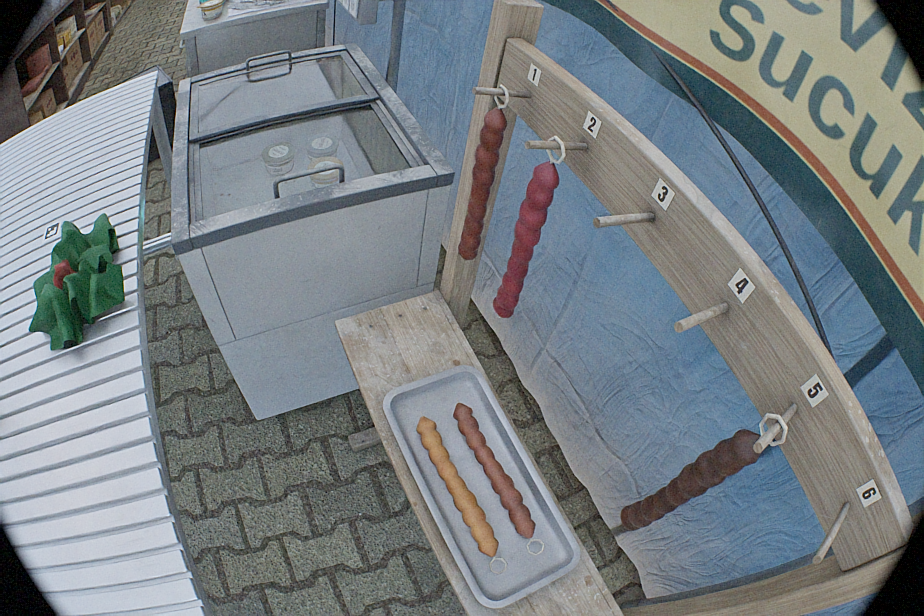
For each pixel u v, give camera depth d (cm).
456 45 135.0
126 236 67.2
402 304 96.4
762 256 67.8
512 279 61.4
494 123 54.4
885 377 46.8
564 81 47.7
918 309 33.1
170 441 128.9
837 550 25.9
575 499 140.1
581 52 89.5
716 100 56.3
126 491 43.1
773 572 61.5
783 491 66.7
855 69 32.6
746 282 34.1
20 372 47.7
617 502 123.8
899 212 33.6
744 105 51.6
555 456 149.1
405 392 82.2
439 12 140.0
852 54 32.0
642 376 104.9
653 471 107.6
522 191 128.1
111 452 46.5
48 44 182.5
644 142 42.0
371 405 82.0
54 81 211.5
